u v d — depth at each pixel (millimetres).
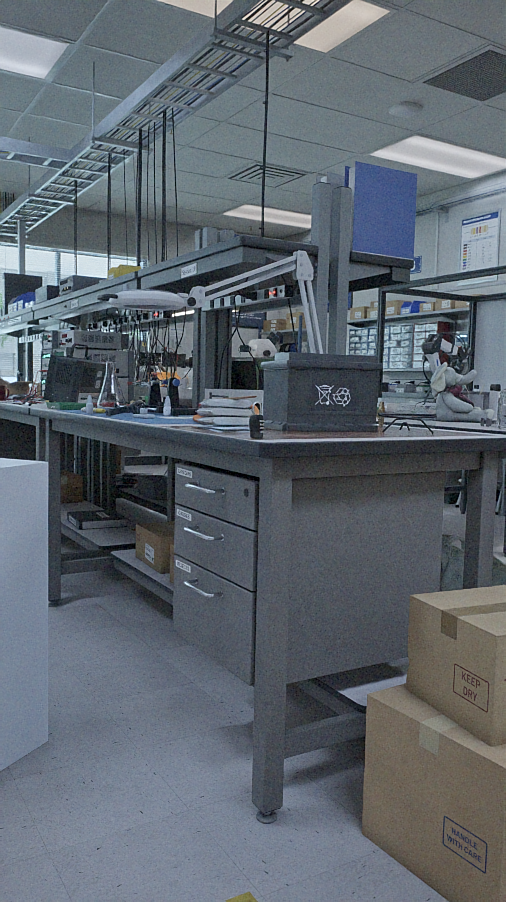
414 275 6988
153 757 1798
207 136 5376
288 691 2209
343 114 4871
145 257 8078
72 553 3166
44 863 1392
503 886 1223
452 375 2556
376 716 1461
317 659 1626
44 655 1836
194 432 1645
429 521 1764
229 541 1605
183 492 1805
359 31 3736
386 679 1813
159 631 2719
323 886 1347
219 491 1612
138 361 4146
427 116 4882
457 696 1357
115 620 2833
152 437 1856
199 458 1767
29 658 1786
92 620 2827
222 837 1486
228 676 2312
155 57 4099
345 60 4079
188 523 1785
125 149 4594
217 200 7219
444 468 1716
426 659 1445
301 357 1743
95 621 2816
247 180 6453
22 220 6453
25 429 4861
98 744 1857
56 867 1382
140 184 4060
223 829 1513
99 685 2220
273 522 1470
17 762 1759
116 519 3645
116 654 2477
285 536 1488
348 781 1710
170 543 2779
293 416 1753
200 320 3326
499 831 1217
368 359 1802
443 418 2555
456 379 2563
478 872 1257
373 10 3529
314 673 1625
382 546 1694
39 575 1802
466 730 1333
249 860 1416
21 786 1655
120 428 2051
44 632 1831
